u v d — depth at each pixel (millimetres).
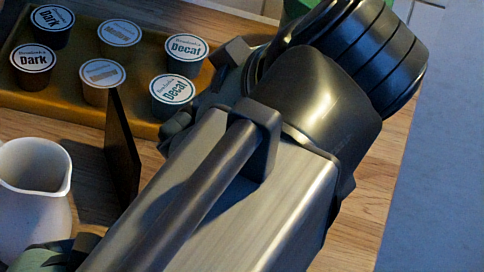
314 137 575
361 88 630
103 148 1126
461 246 1444
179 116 855
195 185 496
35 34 1208
